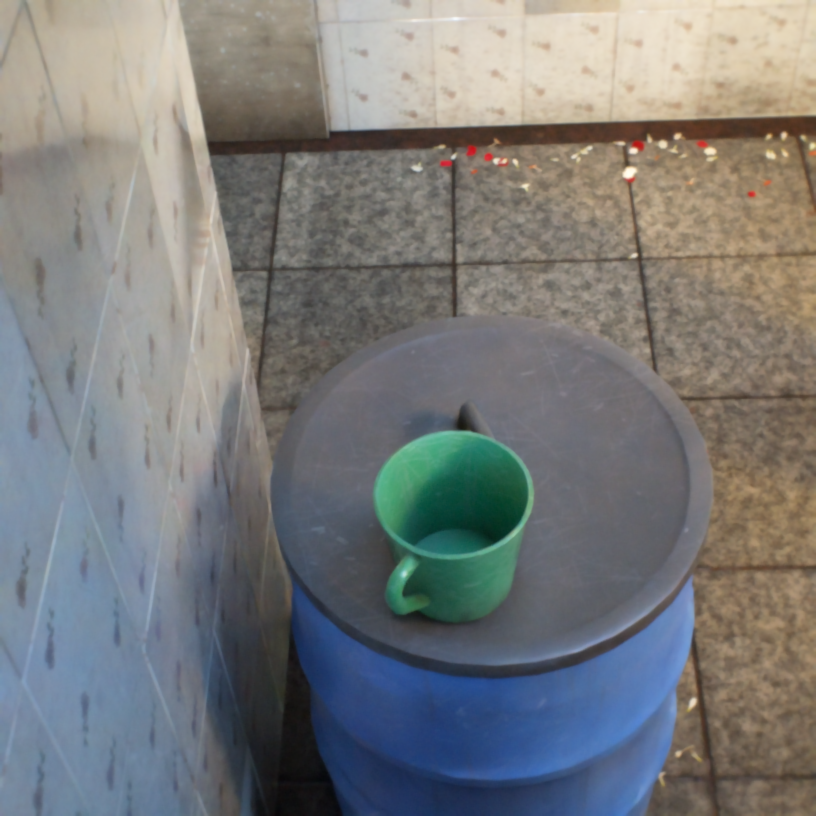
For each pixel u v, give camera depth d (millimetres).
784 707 1711
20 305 765
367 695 1225
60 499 829
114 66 980
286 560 1190
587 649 1111
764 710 1710
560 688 1161
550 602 1141
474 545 1175
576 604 1139
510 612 1137
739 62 2366
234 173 2430
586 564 1163
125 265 998
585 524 1190
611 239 2270
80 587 868
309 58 2349
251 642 1511
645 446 1242
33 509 779
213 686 1290
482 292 2207
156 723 1063
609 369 1304
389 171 2411
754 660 1755
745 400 2034
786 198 2312
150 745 1042
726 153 2394
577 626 1123
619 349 1315
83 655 871
